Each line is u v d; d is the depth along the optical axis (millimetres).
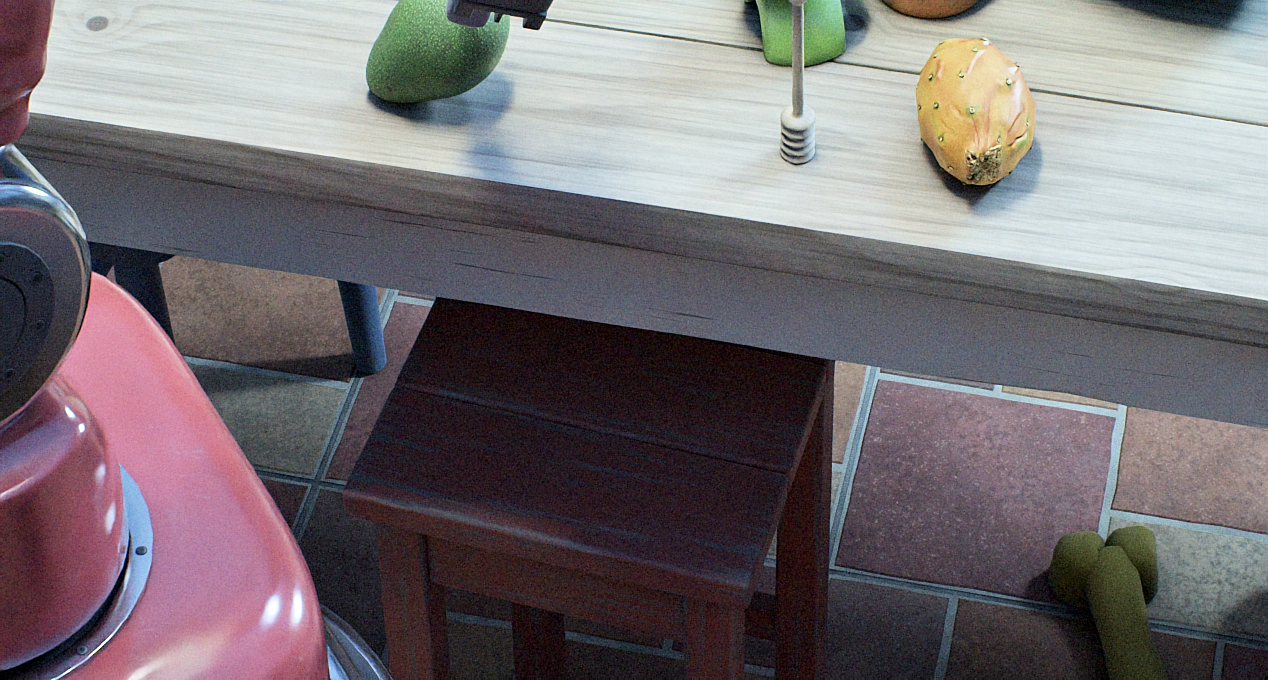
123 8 1966
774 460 2114
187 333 2902
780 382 2164
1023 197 1823
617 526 2076
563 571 2114
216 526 1548
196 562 1530
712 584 2045
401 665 2216
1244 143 1852
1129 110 1875
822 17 1901
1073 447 2774
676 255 1847
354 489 2105
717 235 1829
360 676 1716
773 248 1825
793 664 2448
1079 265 1783
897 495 2740
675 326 1969
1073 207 1817
